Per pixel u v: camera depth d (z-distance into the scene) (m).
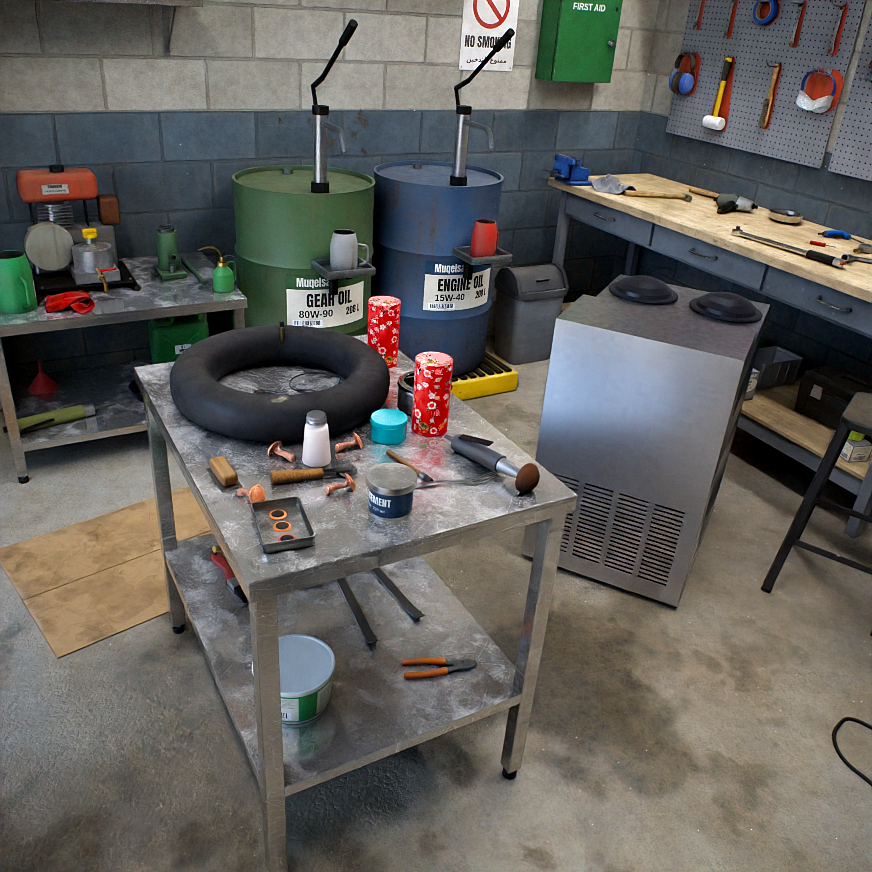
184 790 1.872
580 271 4.651
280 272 3.174
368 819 1.839
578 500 2.539
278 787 1.544
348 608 2.023
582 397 2.387
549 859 1.779
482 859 1.769
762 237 3.147
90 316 2.781
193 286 3.106
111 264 3.007
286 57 3.335
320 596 2.056
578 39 3.789
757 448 3.562
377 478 1.433
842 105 3.339
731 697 2.242
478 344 3.777
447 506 1.502
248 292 3.298
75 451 3.169
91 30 2.954
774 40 3.531
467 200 3.359
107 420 3.079
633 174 4.304
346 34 2.675
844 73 3.280
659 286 2.701
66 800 1.826
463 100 3.811
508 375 3.853
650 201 3.712
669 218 3.428
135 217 3.332
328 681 1.690
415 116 3.731
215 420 1.640
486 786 1.938
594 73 3.916
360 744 1.658
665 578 2.510
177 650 2.266
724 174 3.936
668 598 2.535
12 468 3.032
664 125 4.212
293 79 3.389
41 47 2.901
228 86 3.277
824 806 1.941
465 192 3.338
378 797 1.892
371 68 3.529
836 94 3.328
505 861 1.768
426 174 3.593
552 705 2.177
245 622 1.954
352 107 3.568
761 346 3.717
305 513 1.415
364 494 1.520
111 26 2.979
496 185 3.442
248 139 3.412
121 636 2.298
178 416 1.742
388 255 3.527
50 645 2.240
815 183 3.518
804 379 3.279
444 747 2.032
